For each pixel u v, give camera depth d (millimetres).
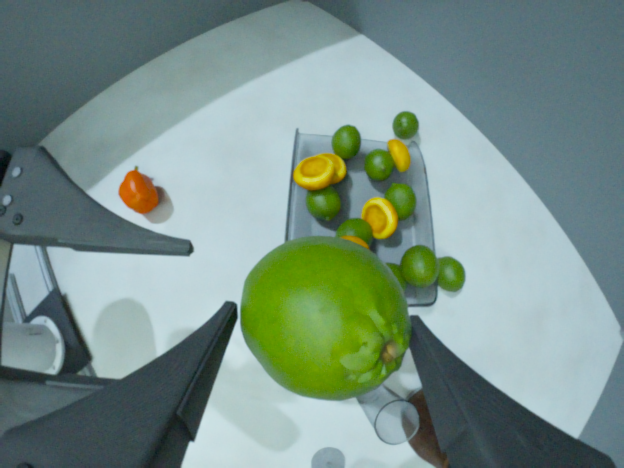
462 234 511
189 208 479
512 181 567
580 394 425
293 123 552
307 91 584
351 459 376
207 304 434
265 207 492
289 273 75
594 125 344
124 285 427
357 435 390
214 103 556
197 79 577
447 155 565
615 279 452
